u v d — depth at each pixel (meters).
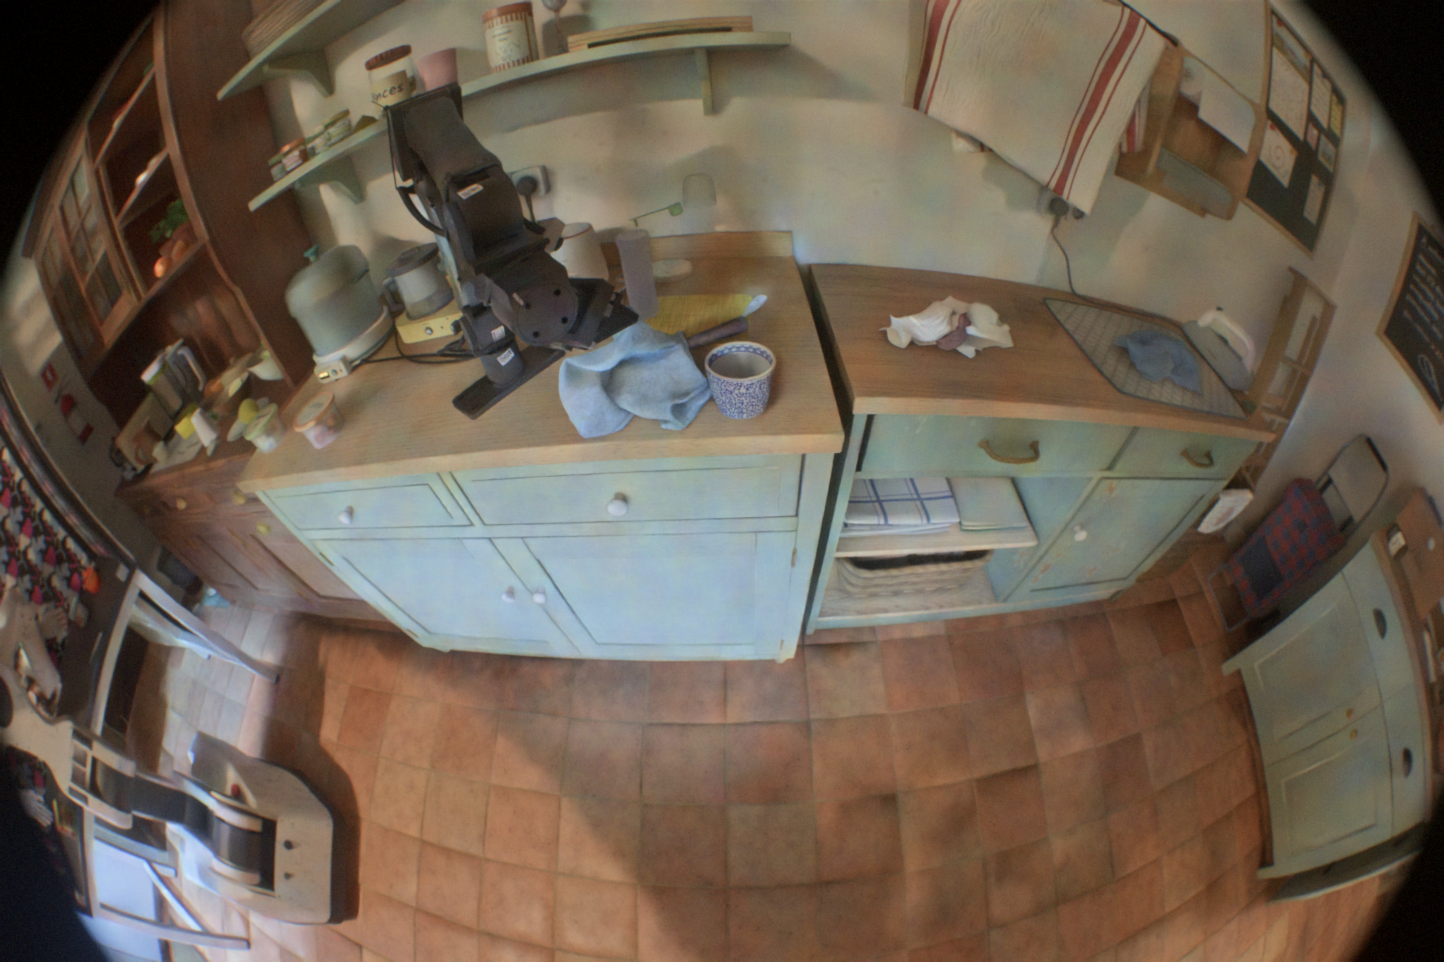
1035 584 1.144
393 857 0.889
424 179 0.383
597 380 0.566
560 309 0.357
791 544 0.773
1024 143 0.439
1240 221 0.585
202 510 0.798
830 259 0.931
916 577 1.186
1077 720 1.087
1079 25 0.258
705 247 0.883
